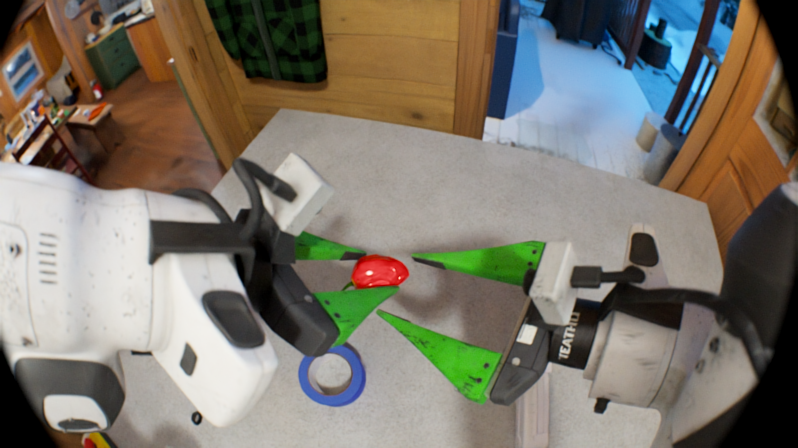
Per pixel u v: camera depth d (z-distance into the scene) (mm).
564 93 2323
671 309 127
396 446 440
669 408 102
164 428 430
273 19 919
